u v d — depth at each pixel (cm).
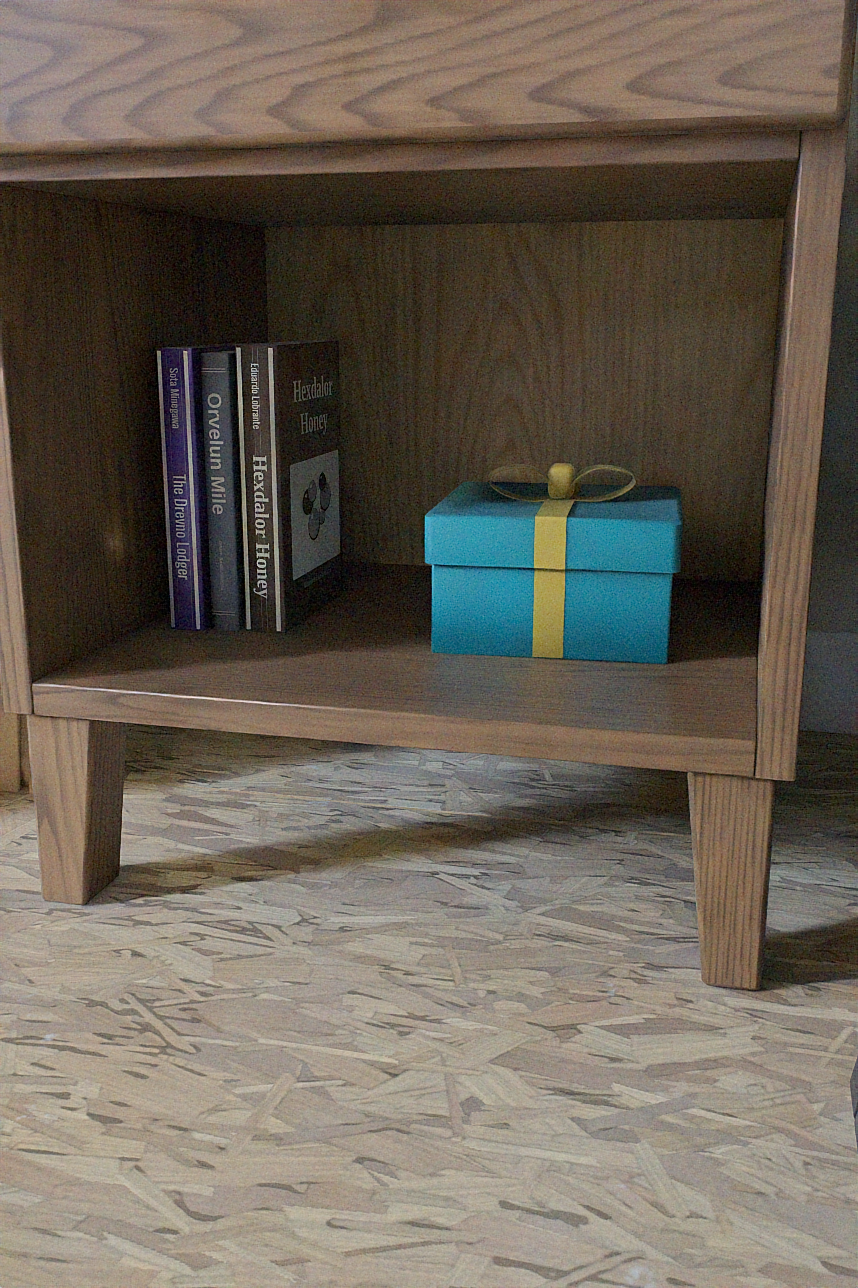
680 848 82.4
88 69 58.9
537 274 94.6
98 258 74.6
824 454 100.8
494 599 74.9
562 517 72.5
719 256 91.1
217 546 80.4
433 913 73.6
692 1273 46.2
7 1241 47.8
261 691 68.8
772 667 59.8
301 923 72.4
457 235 95.4
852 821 86.8
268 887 76.9
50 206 69.3
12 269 66.1
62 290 71.0
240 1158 52.4
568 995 64.8
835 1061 59.2
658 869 79.4
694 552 96.9
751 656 75.7
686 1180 51.1
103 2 58.0
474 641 75.7
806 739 103.2
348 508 103.0
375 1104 56.0
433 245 96.0
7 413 66.6
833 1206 49.6
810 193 54.3
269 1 56.1
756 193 69.8
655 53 52.7
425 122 55.7
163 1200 50.0
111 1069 58.6
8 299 66.0
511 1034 61.4
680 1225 48.6
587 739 63.0
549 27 53.5
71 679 71.1
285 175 60.2
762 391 92.7
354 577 97.9
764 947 69.7
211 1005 63.9
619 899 75.3
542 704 66.6
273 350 76.7
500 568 74.3
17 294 66.7
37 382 69.1
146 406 81.7
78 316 72.8
